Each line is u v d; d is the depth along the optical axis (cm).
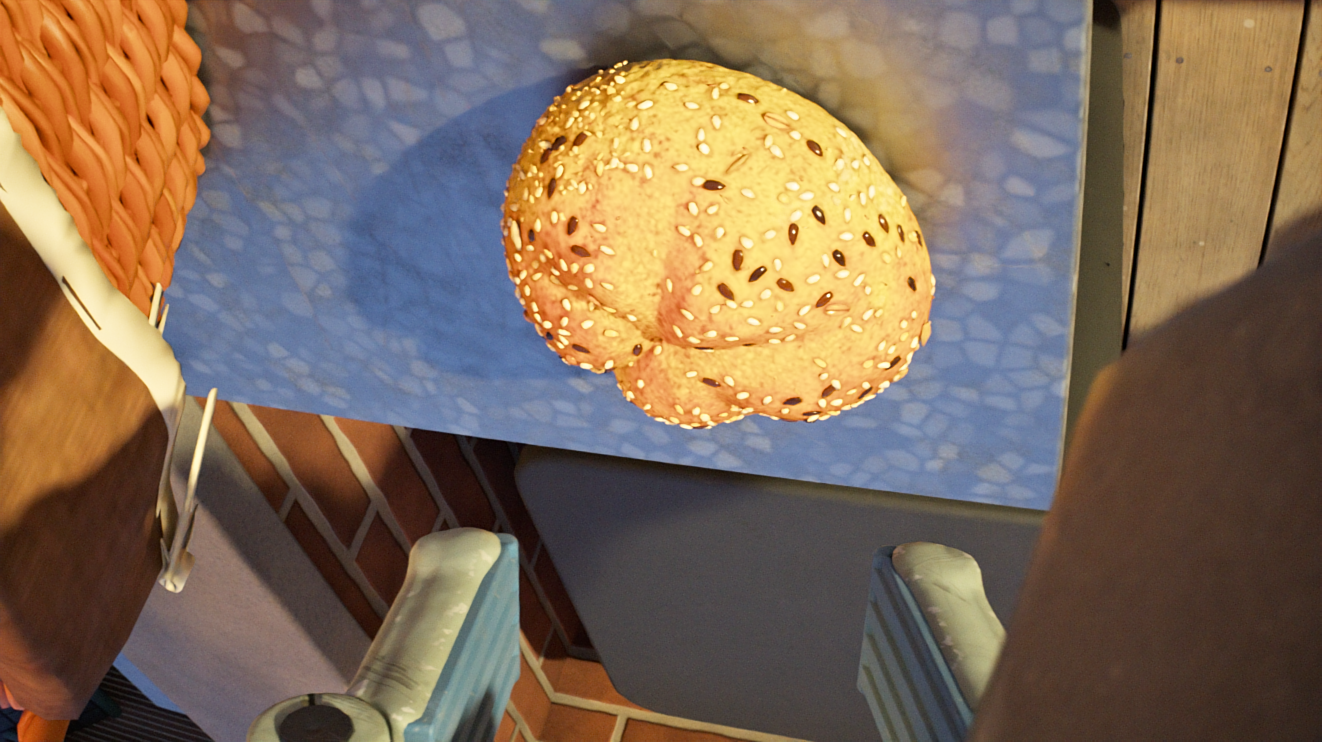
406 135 34.5
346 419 104.8
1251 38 123.3
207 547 88.6
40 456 24.2
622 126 27.9
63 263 24.4
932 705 14.9
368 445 108.5
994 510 86.9
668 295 28.9
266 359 45.6
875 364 30.1
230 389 48.1
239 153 37.0
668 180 27.6
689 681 121.1
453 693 14.6
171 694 121.8
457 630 15.4
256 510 89.8
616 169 27.9
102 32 28.4
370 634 111.5
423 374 43.5
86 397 25.6
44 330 24.0
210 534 86.5
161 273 33.0
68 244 24.5
